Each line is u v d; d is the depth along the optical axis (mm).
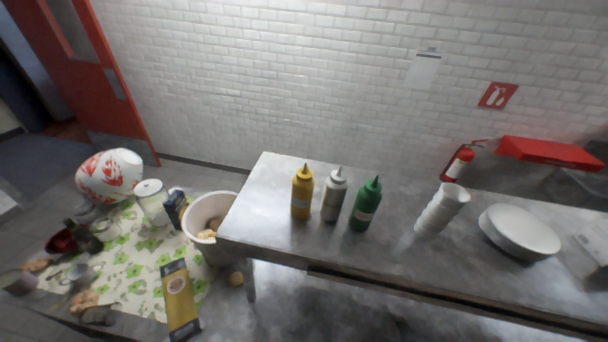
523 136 1880
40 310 833
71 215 2180
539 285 514
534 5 1375
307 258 528
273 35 1769
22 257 1833
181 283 924
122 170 1116
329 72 1862
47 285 899
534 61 1548
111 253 1021
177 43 1961
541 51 1507
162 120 2556
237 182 2724
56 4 1954
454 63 1648
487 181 2221
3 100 2861
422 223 576
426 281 501
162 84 2254
